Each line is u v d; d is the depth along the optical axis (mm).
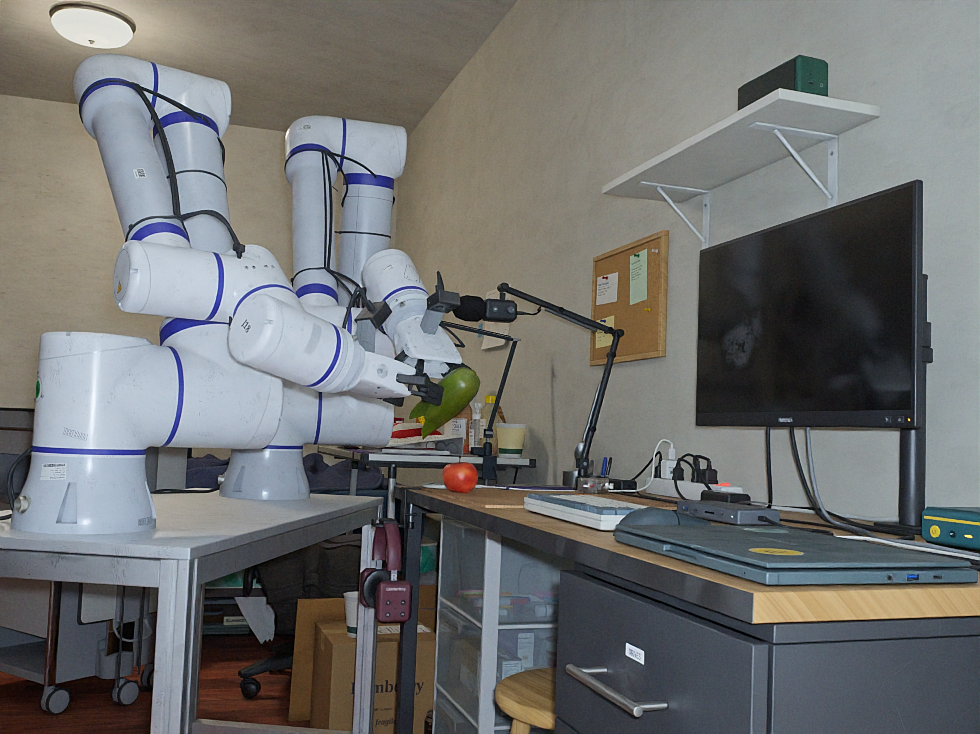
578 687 1039
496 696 1488
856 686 761
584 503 1260
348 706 2419
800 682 744
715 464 1967
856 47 1617
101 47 3775
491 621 2039
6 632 2983
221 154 1723
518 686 1518
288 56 3992
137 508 1363
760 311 1525
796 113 1549
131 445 1374
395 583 1762
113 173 1451
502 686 1514
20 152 4607
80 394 1331
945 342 1389
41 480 1325
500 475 3268
